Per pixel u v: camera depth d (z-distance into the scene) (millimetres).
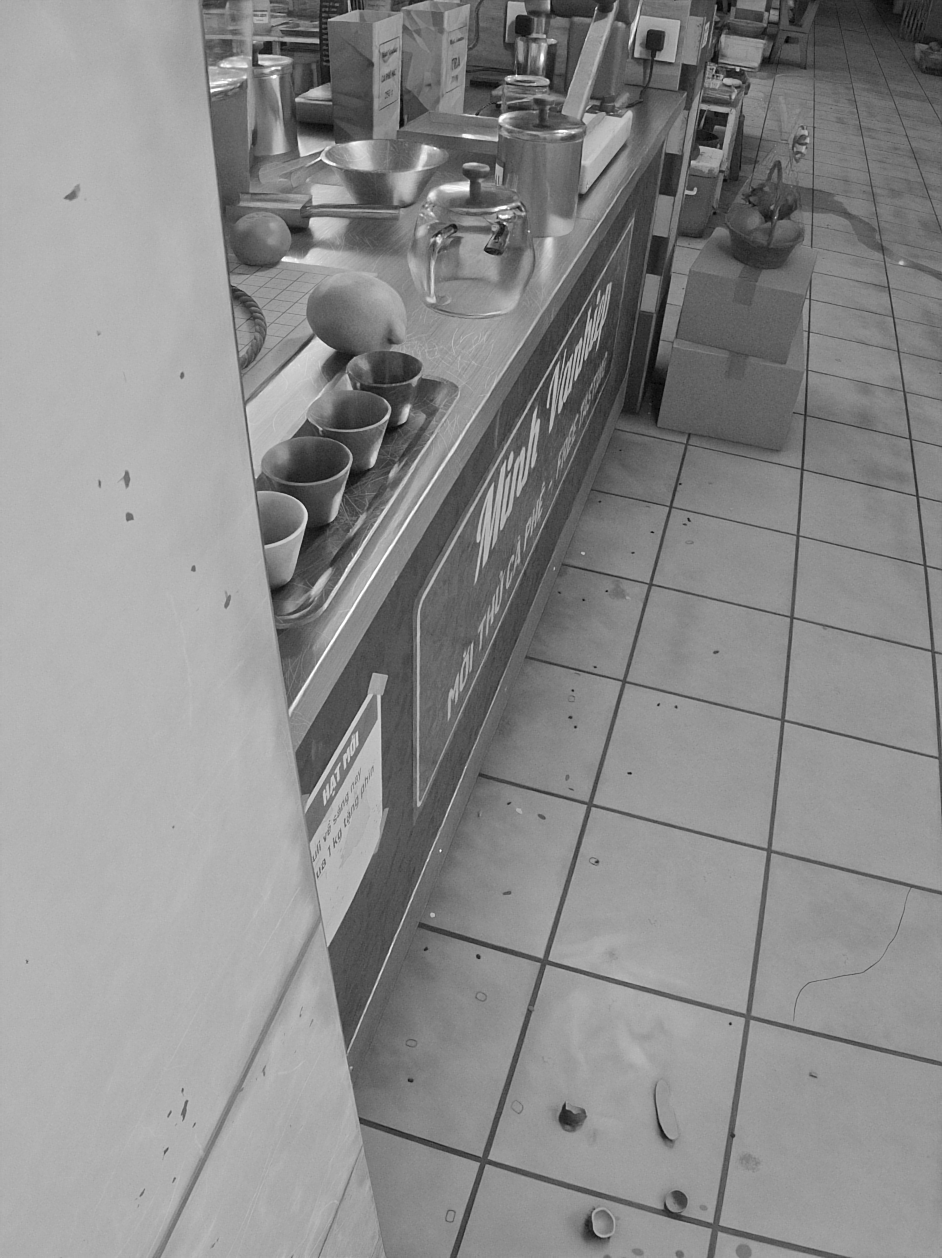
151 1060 171
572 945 1327
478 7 1634
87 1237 158
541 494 1375
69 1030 138
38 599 108
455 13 1292
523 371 1027
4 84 79
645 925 1354
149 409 121
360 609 579
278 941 233
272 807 206
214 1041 203
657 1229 1043
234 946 202
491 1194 1070
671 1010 1257
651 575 1949
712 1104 1160
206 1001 193
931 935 1349
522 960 1306
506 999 1262
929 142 5208
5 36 77
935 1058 1206
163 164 108
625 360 2120
